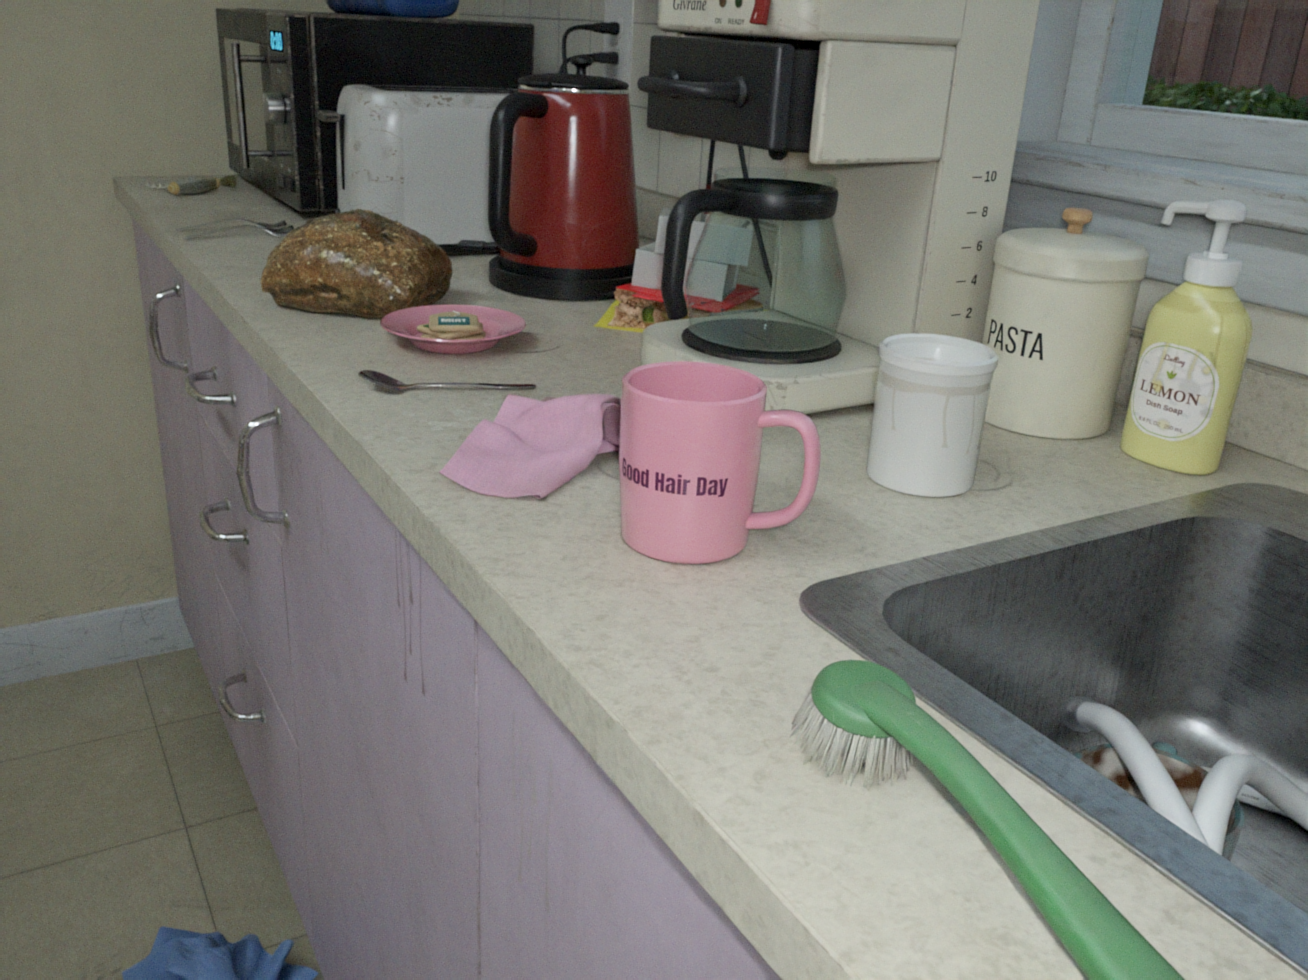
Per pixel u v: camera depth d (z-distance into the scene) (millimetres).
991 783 399
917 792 450
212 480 1569
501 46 1629
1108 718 608
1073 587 688
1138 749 566
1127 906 396
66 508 2059
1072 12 1050
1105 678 735
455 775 779
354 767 1055
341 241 1080
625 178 1214
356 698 1005
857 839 422
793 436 840
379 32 1540
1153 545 716
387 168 1332
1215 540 731
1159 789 535
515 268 1230
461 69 1612
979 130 857
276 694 1373
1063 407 851
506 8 1913
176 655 2227
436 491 711
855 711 441
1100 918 355
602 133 1178
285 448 1110
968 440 730
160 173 1942
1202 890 401
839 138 790
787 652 547
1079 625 703
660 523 620
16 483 2002
